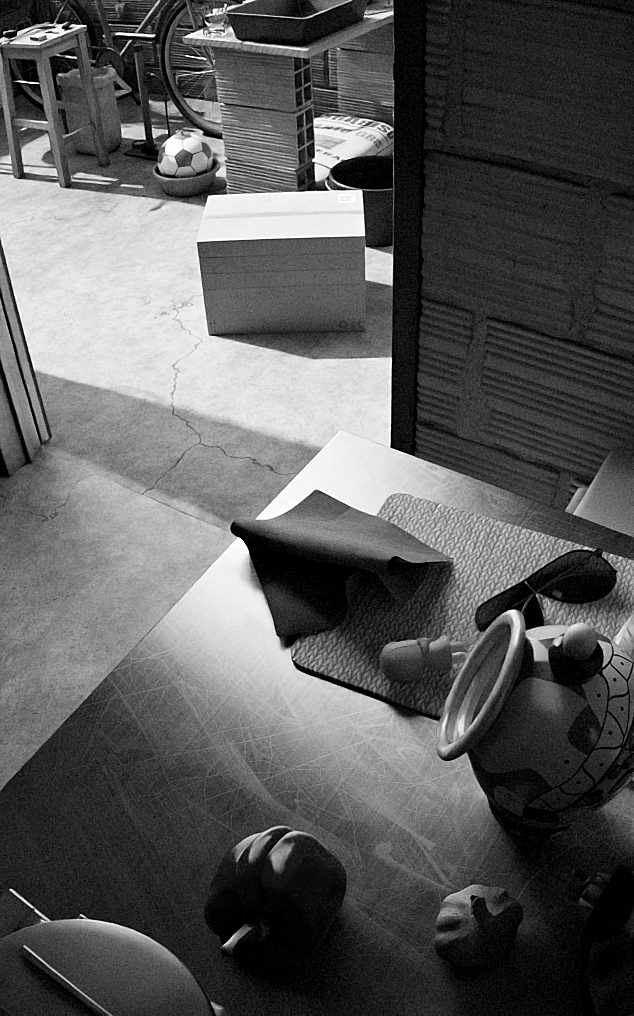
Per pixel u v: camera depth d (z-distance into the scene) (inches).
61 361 103.63
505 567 32.78
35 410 89.34
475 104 40.96
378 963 22.89
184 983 21.12
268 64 111.18
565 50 36.78
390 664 28.56
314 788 26.90
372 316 107.72
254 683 29.75
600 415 48.18
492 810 25.92
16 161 142.13
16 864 25.15
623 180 39.33
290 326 105.18
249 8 110.65
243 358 102.32
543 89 38.58
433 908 23.98
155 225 127.80
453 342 50.62
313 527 33.73
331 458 37.63
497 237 44.92
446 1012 21.78
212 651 30.75
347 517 34.95
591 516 43.29
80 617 76.05
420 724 28.39
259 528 32.53
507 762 21.85
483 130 41.54
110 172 143.43
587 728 21.14
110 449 91.77
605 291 43.47
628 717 21.46
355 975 22.67
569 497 52.79
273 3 114.38
